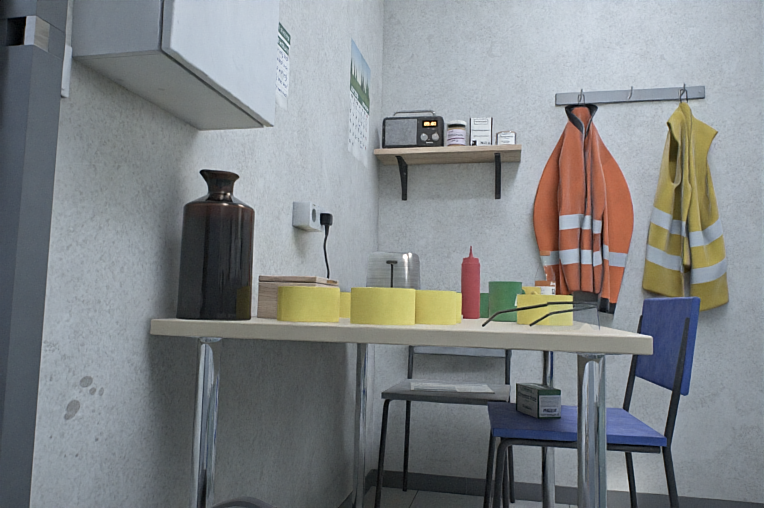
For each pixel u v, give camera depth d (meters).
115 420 0.884
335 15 1.965
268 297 1.167
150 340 0.969
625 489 2.293
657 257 2.263
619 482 2.300
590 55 2.476
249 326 0.910
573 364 2.377
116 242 0.884
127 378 0.911
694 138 2.283
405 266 1.770
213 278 0.955
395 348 2.540
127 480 0.913
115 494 0.885
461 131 2.398
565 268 2.293
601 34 2.475
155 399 0.983
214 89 0.906
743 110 2.328
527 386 1.670
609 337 0.796
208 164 1.150
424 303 1.039
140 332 0.943
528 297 1.186
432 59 2.624
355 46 2.213
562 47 2.505
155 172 0.980
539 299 1.172
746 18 2.357
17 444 0.624
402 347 2.534
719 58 2.365
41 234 0.654
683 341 1.427
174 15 0.762
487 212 2.509
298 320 1.002
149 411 0.967
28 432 0.638
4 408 0.608
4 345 0.614
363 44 2.334
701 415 2.260
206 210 0.965
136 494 0.935
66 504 0.788
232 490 1.257
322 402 1.853
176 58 0.786
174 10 0.762
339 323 0.976
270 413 1.453
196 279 0.956
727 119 2.338
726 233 2.300
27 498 0.638
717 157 2.333
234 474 1.266
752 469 2.206
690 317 1.426
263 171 1.404
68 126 0.787
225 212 0.970
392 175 2.614
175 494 1.044
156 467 0.987
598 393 0.840
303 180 1.673
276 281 1.168
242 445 1.303
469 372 2.463
